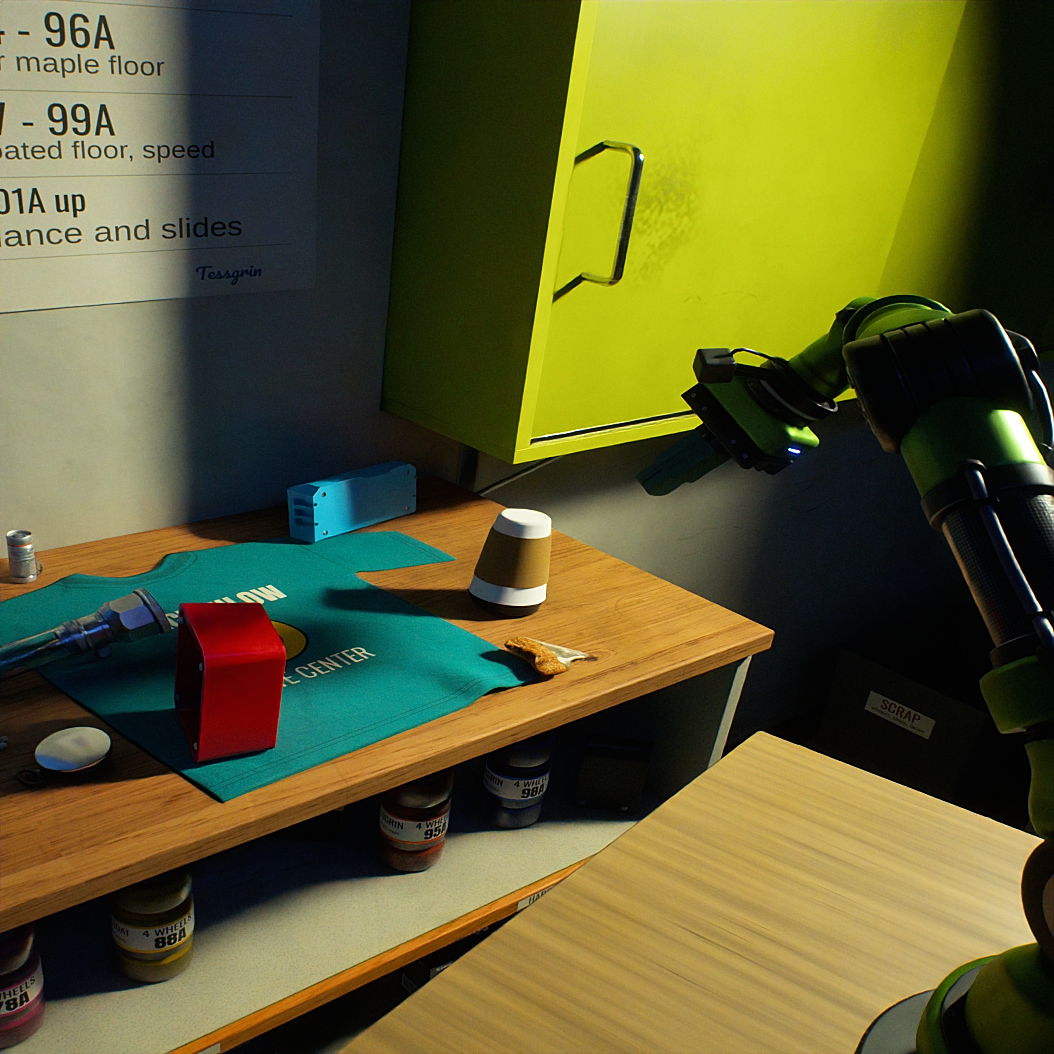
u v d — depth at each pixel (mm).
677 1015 651
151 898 902
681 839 793
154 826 768
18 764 817
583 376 1177
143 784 808
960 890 769
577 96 983
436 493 1337
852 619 2274
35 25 890
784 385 907
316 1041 1217
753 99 1123
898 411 583
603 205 1076
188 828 769
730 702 1139
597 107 1014
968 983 571
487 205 1081
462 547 1208
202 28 965
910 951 713
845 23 1147
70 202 973
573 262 1090
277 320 1154
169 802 792
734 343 1298
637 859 771
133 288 1043
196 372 1129
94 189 979
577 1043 628
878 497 2086
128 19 927
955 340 577
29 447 1064
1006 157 1468
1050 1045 487
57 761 807
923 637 2268
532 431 1173
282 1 994
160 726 868
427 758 868
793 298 1321
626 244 1059
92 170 970
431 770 878
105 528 1156
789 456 942
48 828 758
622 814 1216
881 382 581
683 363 1262
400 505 1249
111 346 1062
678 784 1219
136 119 970
